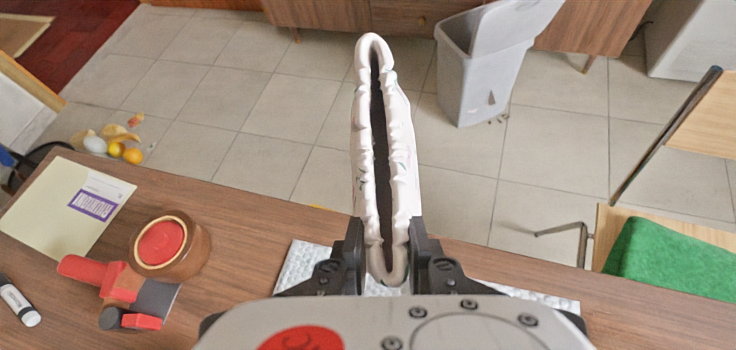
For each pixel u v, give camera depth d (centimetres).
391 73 16.4
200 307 50.0
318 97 170.4
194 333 48.3
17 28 244.9
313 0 156.5
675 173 127.8
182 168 160.4
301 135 160.2
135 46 213.0
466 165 141.3
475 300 9.6
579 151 137.5
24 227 61.2
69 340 50.1
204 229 54.3
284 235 53.7
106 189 62.7
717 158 128.4
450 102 143.3
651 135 136.7
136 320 44.8
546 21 106.4
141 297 51.7
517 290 45.4
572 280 45.1
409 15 149.0
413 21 151.1
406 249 15.6
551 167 135.8
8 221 62.4
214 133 168.2
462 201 133.9
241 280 51.1
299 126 163.0
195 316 49.4
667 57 138.3
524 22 101.7
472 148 144.7
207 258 53.6
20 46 232.2
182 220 51.4
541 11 99.7
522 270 46.6
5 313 53.6
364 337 8.0
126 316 45.2
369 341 7.9
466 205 132.9
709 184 124.1
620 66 155.4
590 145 138.2
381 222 25.5
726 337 39.7
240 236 54.7
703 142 62.2
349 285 13.2
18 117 175.3
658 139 64.8
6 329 52.2
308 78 177.8
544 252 120.6
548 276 45.7
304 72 180.4
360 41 16.7
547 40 140.0
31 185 65.9
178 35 212.2
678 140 63.6
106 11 238.5
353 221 16.5
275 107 171.0
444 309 9.2
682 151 131.7
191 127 172.3
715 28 123.7
